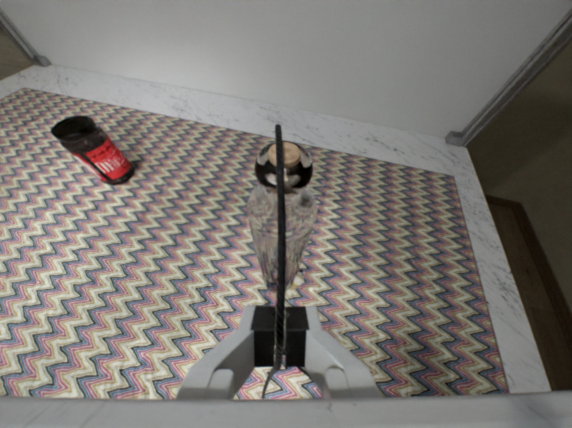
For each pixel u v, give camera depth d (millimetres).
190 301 319
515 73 430
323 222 411
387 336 305
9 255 344
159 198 425
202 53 573
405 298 337
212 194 437
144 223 391
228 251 368
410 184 480
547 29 371
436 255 382
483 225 426
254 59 552
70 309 304
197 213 409
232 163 491
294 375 274
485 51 419
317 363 72
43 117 559
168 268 346
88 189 429
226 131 558
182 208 414
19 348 274
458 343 303
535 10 357
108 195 423
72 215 393
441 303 335
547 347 995
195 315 309
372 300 333
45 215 390
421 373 281
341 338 301
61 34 631
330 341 71
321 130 582
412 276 358
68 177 444
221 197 433
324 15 441
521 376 284
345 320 314
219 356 63
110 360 273
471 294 345
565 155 1101
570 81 857
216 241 377
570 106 925
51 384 256
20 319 293
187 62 606
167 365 274
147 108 604
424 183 484
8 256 343
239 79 608
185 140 530
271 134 561
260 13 467
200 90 673
